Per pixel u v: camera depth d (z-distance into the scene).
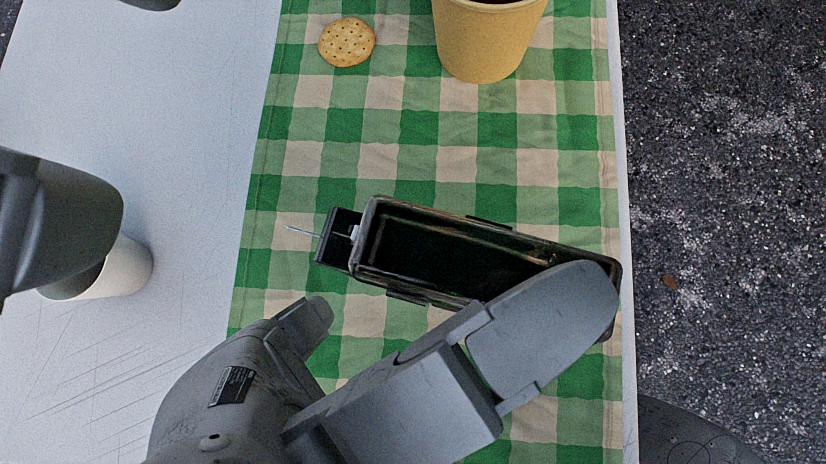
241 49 0.388
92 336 0.336
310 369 0.319
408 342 0.319
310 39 0.385
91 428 0.320
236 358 0.130
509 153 0.348
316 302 0.243
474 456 0.299
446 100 0.362
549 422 0.301
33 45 0.406
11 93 0.395
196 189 0.359
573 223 0.332
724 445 0.339
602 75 0.359
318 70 0.377
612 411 0.300
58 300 0.280
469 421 0.099
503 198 0.339
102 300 0.343
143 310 0.339
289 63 0.381
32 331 0.341
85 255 0.079
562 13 0.374
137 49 0.396
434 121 0.359
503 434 0.301
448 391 0.099
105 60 0.396
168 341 0.332
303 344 0.192
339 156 0.357
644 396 0.453
